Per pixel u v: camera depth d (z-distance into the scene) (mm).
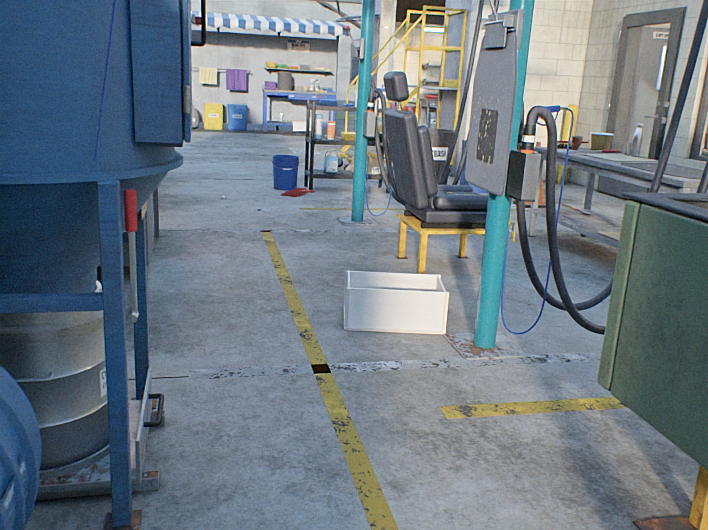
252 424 2559
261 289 4142
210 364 3057
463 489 2223
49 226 1779
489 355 3290
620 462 2436
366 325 3559
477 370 3141
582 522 2091
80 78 1649
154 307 3740
